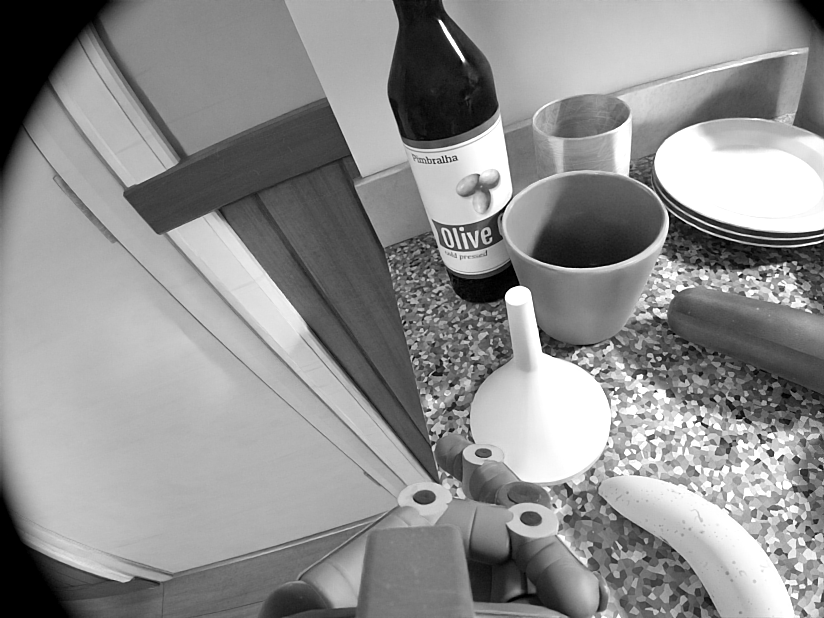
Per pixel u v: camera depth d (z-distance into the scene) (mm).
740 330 252
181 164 356
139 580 1112
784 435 242
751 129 394
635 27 352
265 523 1047
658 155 396
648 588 213
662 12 346
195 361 578
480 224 299
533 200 306
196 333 542
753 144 391
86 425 613
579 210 318
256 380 640
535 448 250
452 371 334
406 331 373
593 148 304
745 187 357
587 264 349
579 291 253
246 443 758
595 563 228
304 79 351
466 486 149
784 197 338
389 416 783
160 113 336
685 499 207
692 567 200
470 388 320
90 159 339
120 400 594
